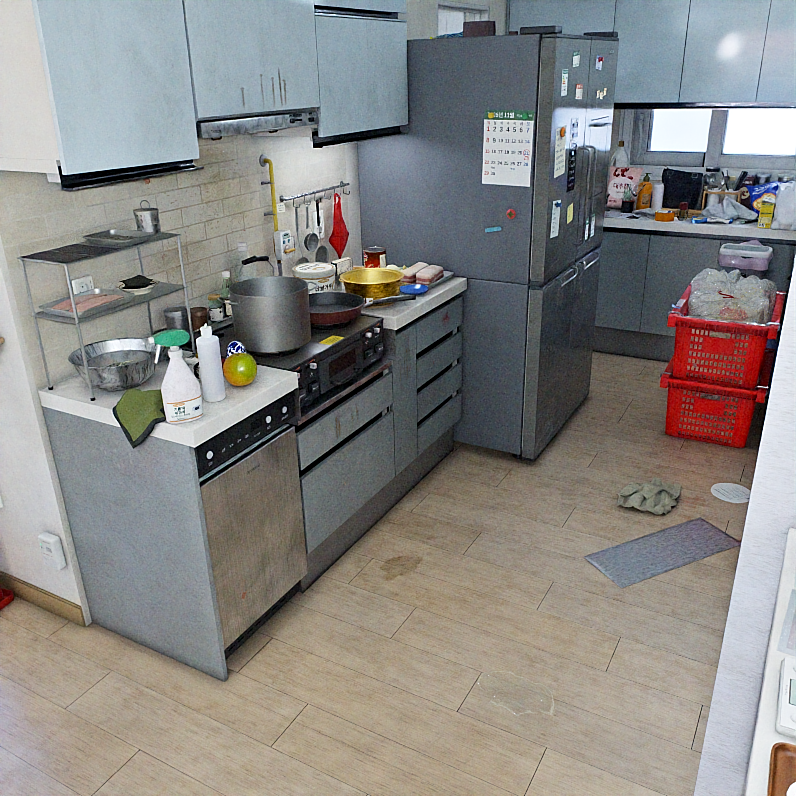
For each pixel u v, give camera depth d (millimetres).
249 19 2305
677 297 4571
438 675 2358
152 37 2005
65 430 2280
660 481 3363
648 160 4979
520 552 2944
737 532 3032
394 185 3399
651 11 4310
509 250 3243
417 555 2942
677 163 4900
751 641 1674
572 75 3074
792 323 1399
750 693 1722
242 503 2278
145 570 2343
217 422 2076
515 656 2426
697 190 4659
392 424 3035
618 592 2707
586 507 3231
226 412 2102
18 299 2170
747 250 4158
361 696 2287
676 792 1960
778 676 1150
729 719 1774
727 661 1721
